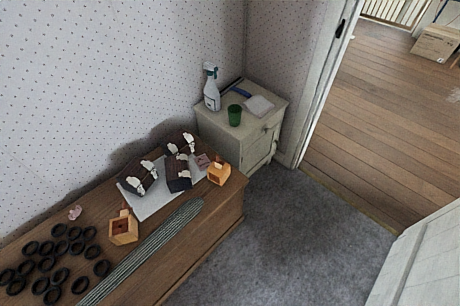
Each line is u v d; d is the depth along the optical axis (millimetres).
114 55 851
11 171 816
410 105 2190
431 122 2042
